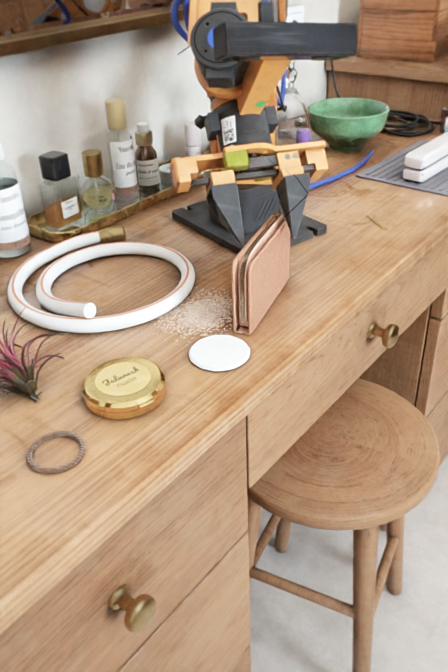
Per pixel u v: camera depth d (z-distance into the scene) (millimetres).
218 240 814
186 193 970
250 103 627
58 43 810
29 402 559
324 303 682
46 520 448
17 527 443
